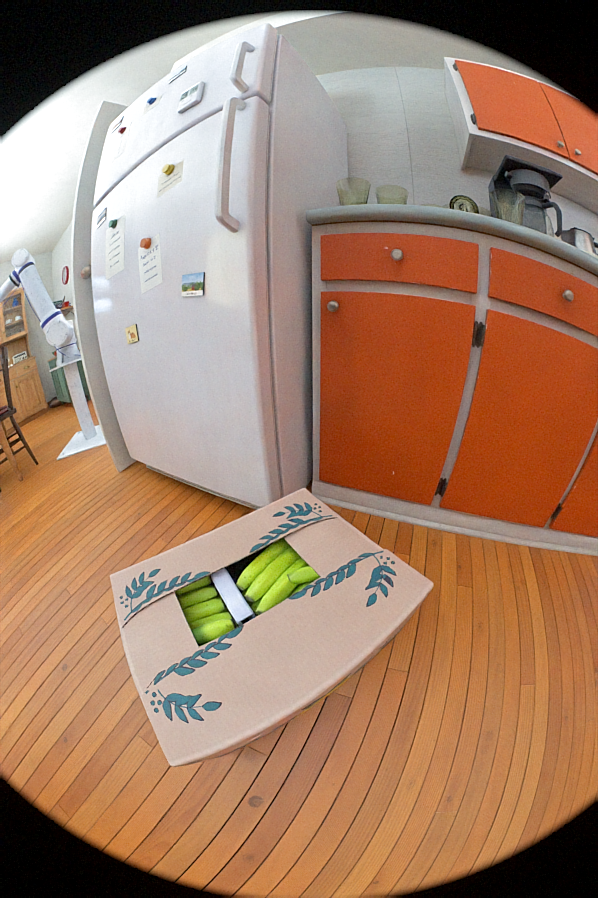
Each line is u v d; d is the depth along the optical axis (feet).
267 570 1.369
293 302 1.775
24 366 5.550
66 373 3.528
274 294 1.510
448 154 1.363
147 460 2.797
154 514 2.630
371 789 0.534
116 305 1.742
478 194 1.619
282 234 1.351
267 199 1.099
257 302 1.370
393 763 0.685
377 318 1.724
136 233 1.255
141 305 1.634
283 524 1.608
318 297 1.853
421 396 1.899
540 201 0.779
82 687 0.809
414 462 2.214
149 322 1.695
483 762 0.490
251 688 0.741
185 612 1.201
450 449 2.070
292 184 1.196
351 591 1.182
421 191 1.944
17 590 1.225
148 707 0.560
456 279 1.327
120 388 2.331
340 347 1.959
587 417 1.266
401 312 1.629
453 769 0.529
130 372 2.114
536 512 1.874
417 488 2.333
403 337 1.723
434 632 1.504
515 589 1.663
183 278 1.366
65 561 1.800
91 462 3.622
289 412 2.159
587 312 0.901
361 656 0.872
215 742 0.497
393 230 1.337
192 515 2.661
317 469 2.780
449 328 1.542
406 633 1.536
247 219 1.036
